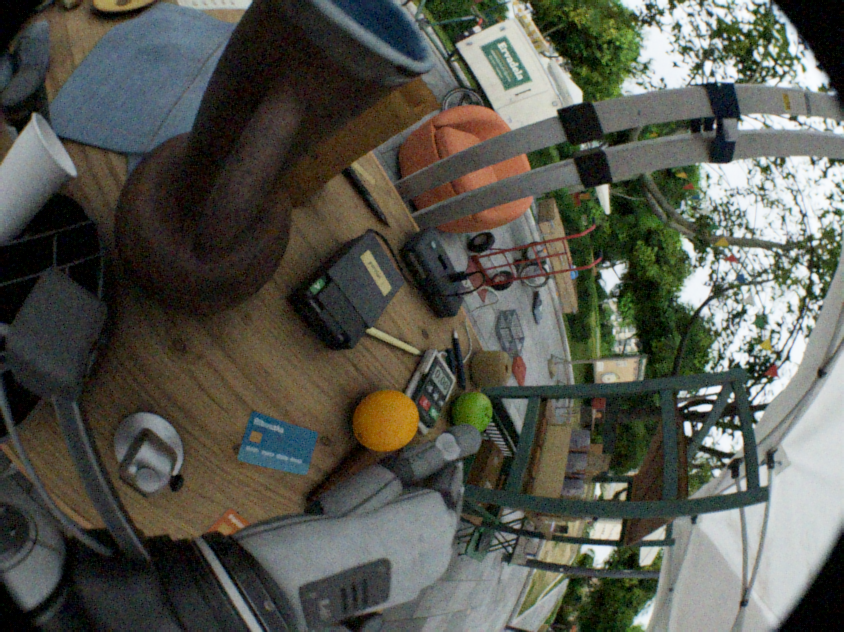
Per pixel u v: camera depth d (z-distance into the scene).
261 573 0.058
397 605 1.177
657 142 0.250
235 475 0.206
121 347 0.145
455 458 0.149
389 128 0.191
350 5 0.059
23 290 0.052
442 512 0.107
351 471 0.295
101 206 0.126
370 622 0.175
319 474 0.279
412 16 2.531
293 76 0.051
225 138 0.073
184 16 0.125
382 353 0.385
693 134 0.209
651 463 0.591
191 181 0.097
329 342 0.304
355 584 0.072
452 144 1.391
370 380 0.362
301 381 0.284
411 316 0.444
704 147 0.198
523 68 1.688
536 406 0.652
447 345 0.518
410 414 0.304
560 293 3.311
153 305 0.172
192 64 0.155
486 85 1.962
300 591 0.059
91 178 0.111
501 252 2.175
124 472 0.099
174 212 0.112
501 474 0.964
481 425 0.456
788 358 1.584
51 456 0.067
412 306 0.449
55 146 0.054
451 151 1.397
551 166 0.388
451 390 0.513
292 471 0.254
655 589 8.502
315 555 0.071
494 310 2.655
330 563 0.071
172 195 0.107
